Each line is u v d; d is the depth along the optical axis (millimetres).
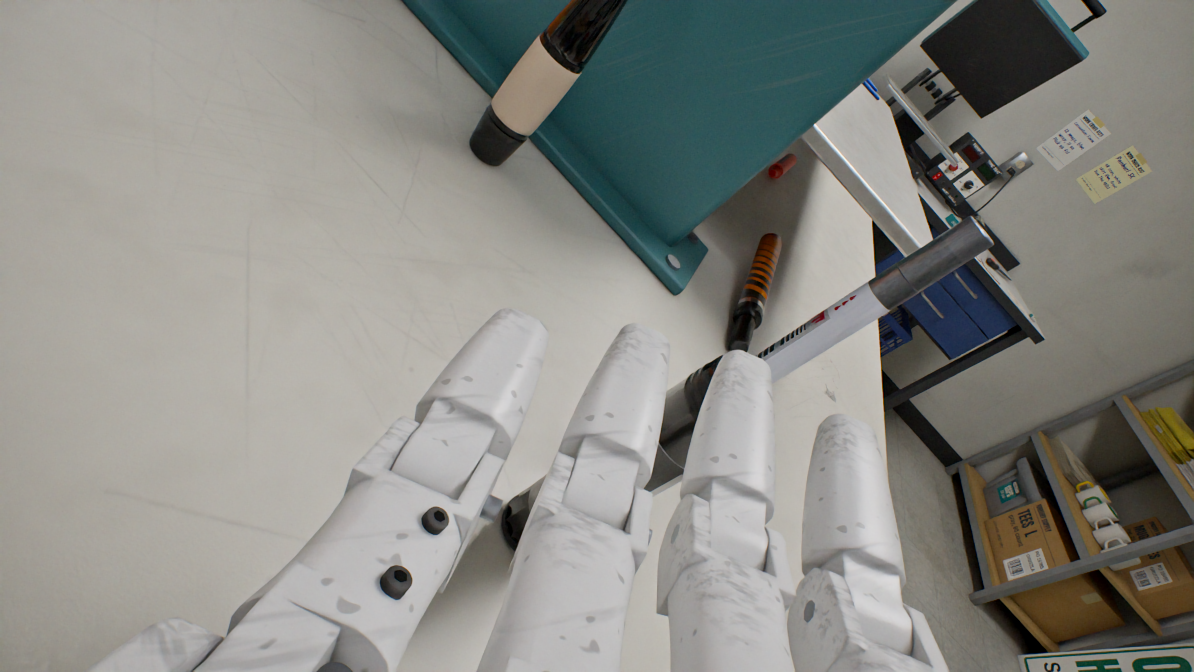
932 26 2579
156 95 190
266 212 193
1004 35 2169
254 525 141
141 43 197
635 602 203
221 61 216
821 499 95
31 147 156
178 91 196
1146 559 2494
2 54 165
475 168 285
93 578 118
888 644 78
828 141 328
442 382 82
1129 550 2289
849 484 96
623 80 326
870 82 802
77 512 122
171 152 182
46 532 117
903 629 80
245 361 161
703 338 340
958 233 217
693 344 328
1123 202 2604
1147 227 2611
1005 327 2310
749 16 292
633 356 101
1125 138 2510
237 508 141
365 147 242
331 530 58
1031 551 2639
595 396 93
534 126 279
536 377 91
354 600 51
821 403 398
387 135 255
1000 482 3137
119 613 118
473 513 67
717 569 75
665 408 146
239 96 213
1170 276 2656
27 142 156
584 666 54
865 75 287
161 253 163
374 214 224
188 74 203
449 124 291
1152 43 2358
